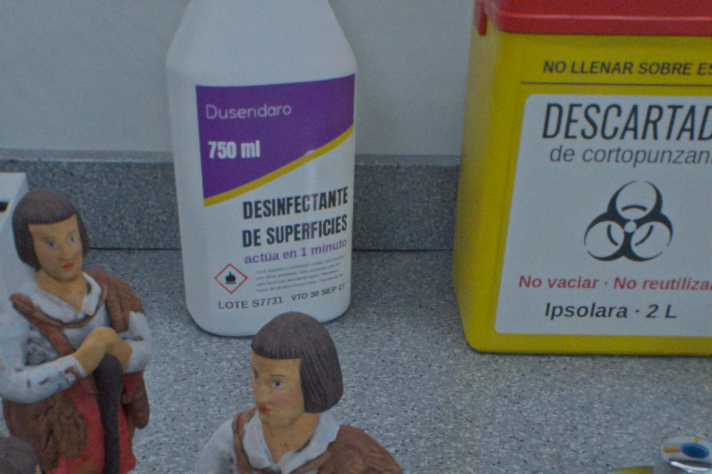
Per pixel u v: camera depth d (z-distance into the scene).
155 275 0.602
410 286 0.601
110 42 0.579
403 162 0.613
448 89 0.607
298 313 0.233
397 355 0.526
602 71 0.440
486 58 0.470
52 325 0.305
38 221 0.289
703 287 0.505
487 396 0.492
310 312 0.542
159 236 0.629
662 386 0.506
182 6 0.570
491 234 0.488
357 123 0.615
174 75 0.465
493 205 0.479
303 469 0.240
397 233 0.638
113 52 0.582
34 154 0.601
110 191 0.610
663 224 0.484
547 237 0.487
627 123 0.454
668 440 0.379
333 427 0.246
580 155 0.462
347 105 0.488
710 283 0.504
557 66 0.438
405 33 0.586
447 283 0.606
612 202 0.476
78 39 0.577
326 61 0.470
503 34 0.435
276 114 0.471
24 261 0.302
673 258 0.495
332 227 0.520
